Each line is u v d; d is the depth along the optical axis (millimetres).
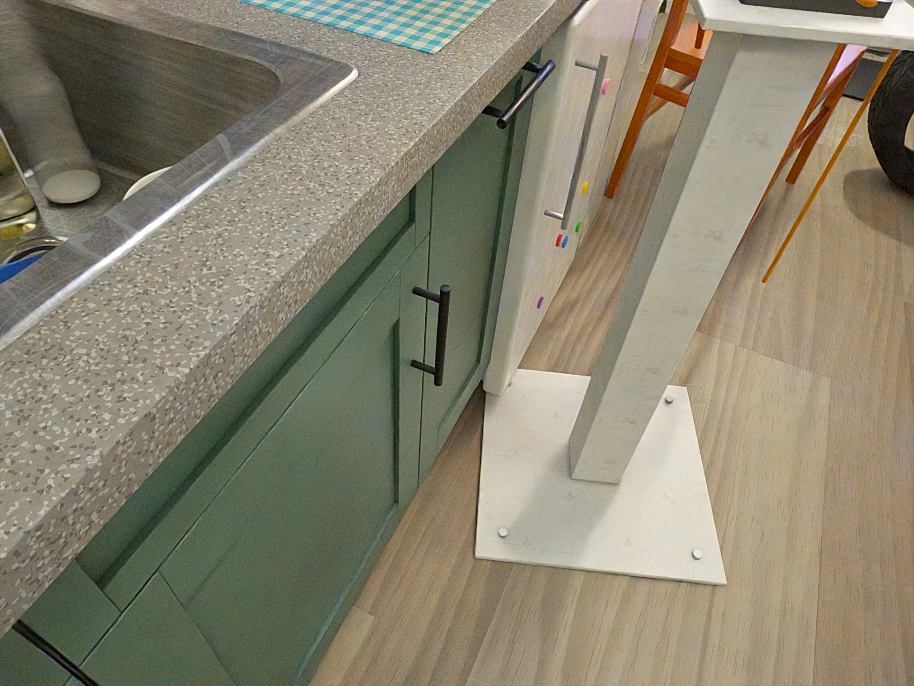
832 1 618
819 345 1659
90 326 340
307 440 600
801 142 1836
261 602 659
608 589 1189
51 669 372
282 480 599
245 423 481
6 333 329
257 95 579
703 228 846
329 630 915
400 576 1181
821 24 604
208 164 444
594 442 1224
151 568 432
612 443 1221
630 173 2157
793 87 702
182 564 468
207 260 381
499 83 623
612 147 1763
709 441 1431
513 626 1133
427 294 722
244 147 458
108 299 354
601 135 1411
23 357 323
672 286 924
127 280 365
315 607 839
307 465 643
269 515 600
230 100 595
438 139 528
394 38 607
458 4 674
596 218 1972
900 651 1146
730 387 1542
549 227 1204
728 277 1821
